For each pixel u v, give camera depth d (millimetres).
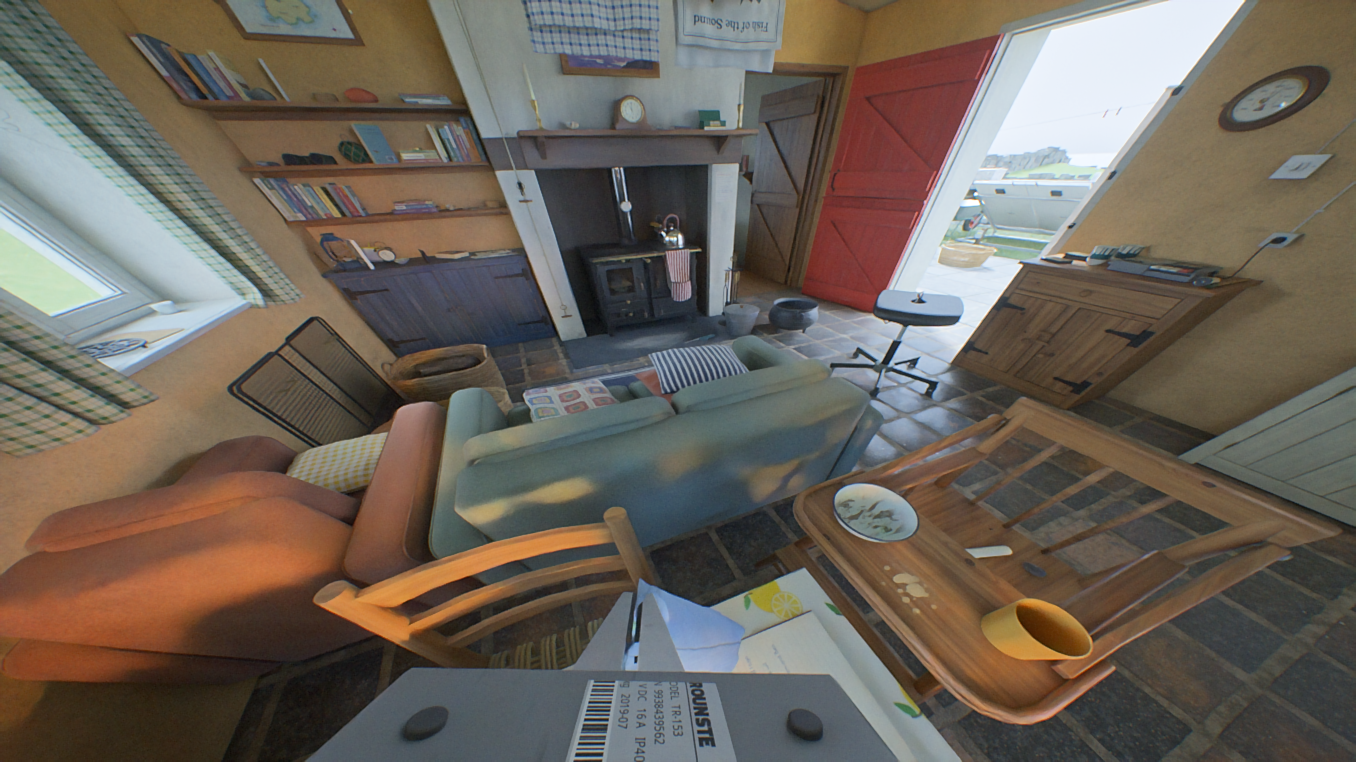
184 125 1494
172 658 692
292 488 695
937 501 817
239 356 1304
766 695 71
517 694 68
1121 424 1756
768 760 56
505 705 65
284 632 757
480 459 740
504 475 716
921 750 355
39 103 956
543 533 495
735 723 64
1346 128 1176
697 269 2994
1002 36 1797
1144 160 1560
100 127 1036
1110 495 1395
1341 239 1251
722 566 1191
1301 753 787
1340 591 1071
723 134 2018
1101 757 792
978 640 442
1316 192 1260
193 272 1362
